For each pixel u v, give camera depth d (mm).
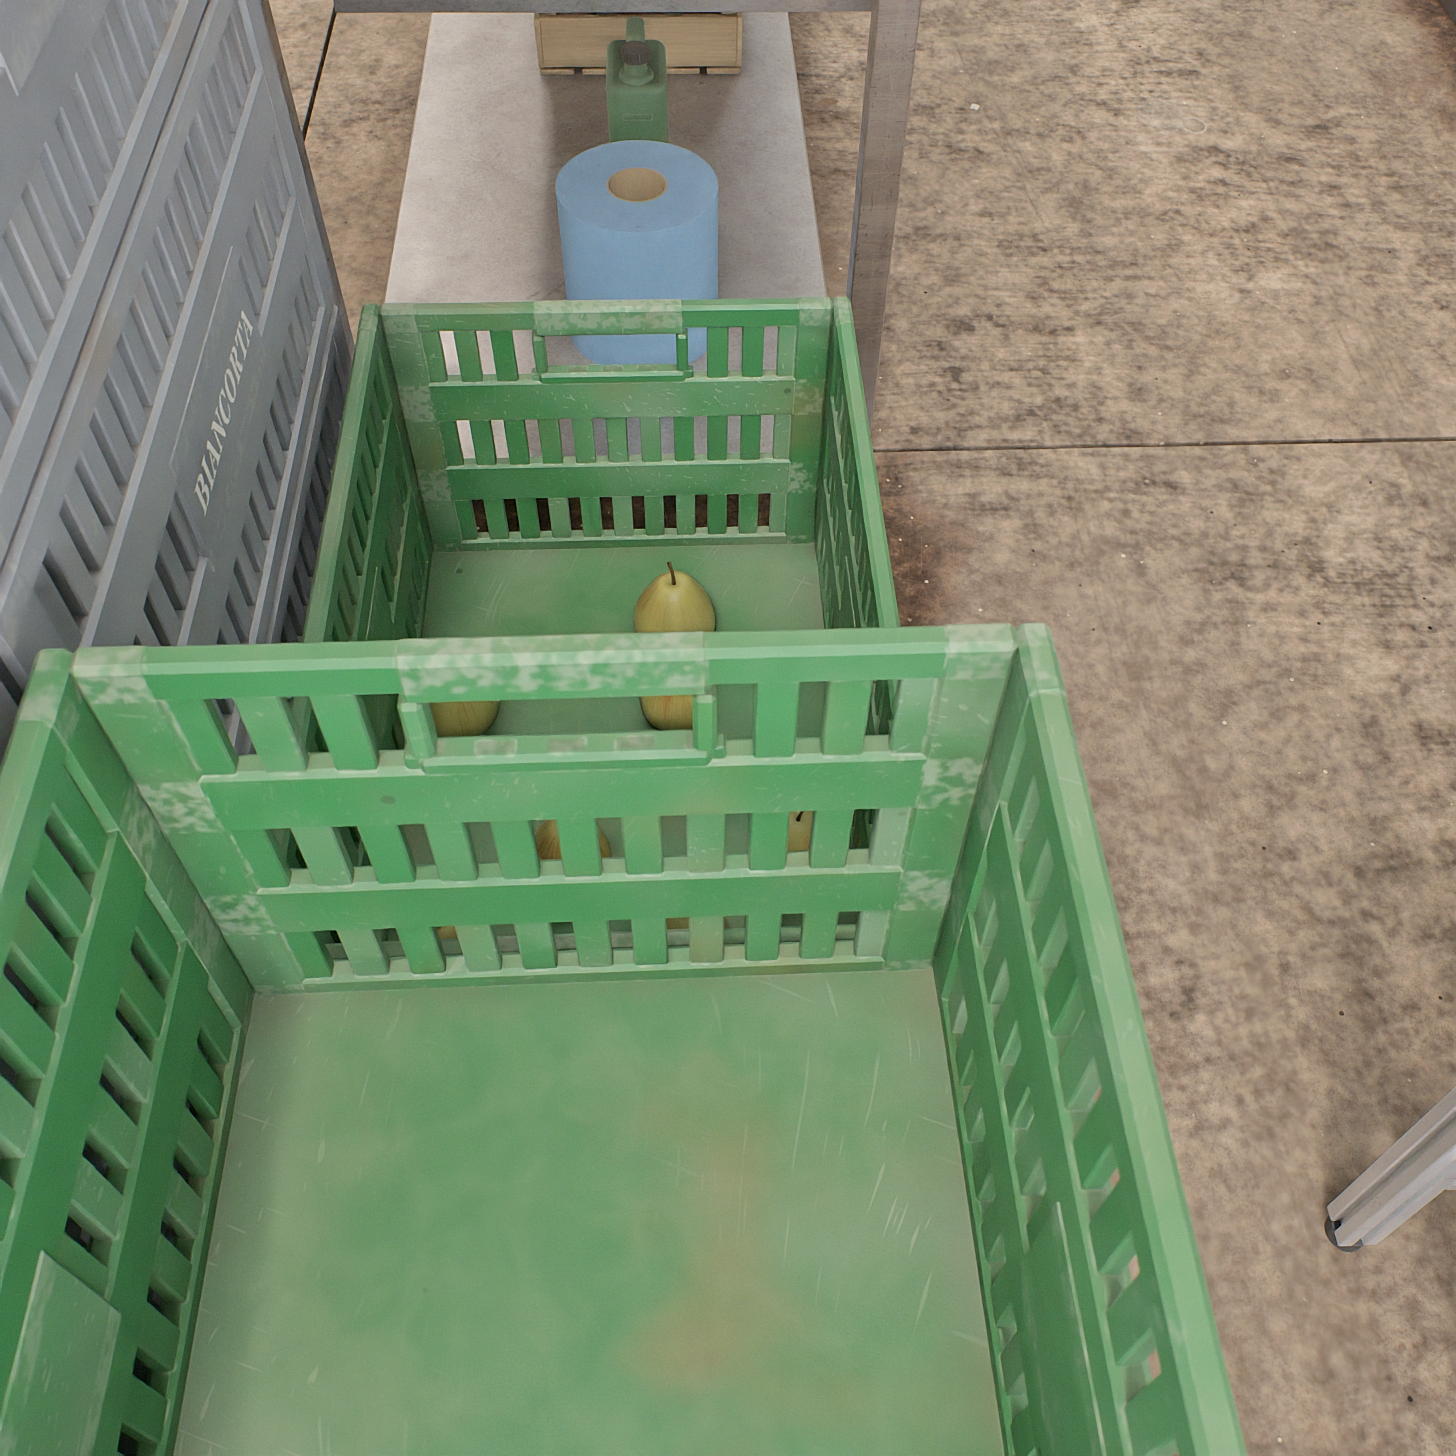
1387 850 1690
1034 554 1974
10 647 566
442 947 749
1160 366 2229
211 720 572
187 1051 658
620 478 1295
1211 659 1865
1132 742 1779
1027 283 2352
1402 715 1816
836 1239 690
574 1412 640
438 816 632
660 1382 649
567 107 2220
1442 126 2681
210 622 811
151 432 730
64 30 636
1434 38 2885
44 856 522
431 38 2339
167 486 748
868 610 1036
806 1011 762
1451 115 2706
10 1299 482
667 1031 753
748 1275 678
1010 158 2579
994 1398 648
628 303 1150
